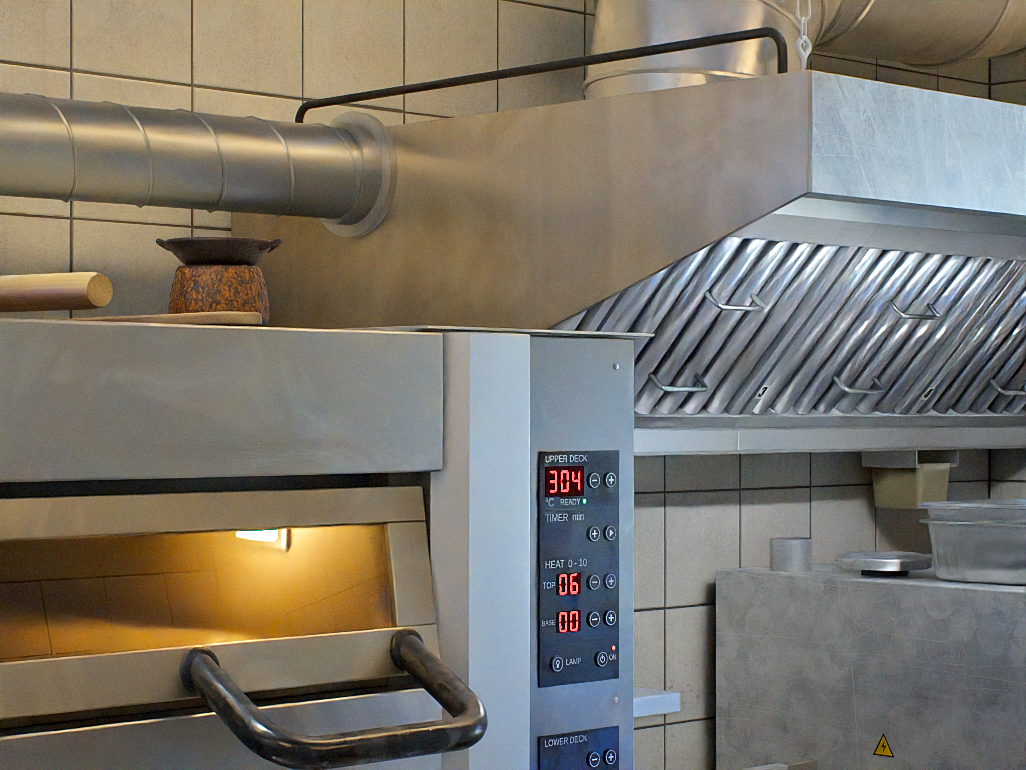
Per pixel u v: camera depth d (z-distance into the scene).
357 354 2.129
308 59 3.360
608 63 3.268
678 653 3.930
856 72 4.287
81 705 1.915
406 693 2.170
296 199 2.941
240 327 2.034
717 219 2.599
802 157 2.511
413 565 2.197
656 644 3.890
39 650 2.204
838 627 3.759
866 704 3.717
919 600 3.643
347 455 2.120
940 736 3.613
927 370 4.071
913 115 2.643
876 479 4.259
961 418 4.260
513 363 2.258
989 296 3.983
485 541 2.230
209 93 3.234
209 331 2.010
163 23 3.179
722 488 4.014
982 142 2.741
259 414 2.048
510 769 2.253
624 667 2.391
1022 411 4.411
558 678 2.319
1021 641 3.507
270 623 2.335
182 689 1.988
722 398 3.748
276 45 3.318
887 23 3.534
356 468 2.128
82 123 2.720
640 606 3.862
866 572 3.825
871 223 3.589
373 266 3.031
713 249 3.441
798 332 3.727
